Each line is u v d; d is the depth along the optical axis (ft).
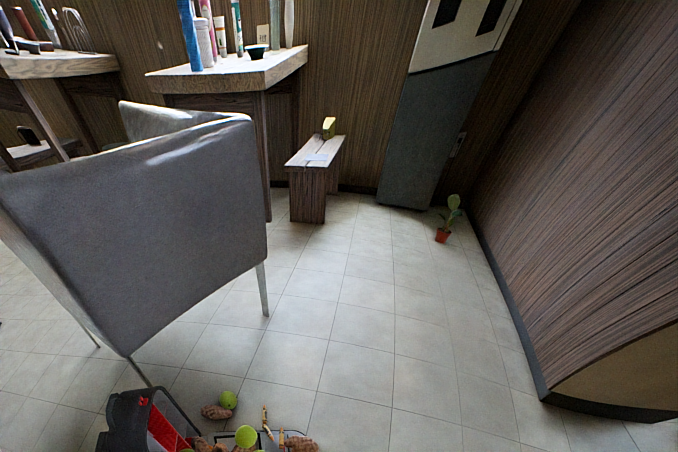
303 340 3.568
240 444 2.478
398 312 3.792
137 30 5.231
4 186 1.072
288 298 4.001
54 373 3.692
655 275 2.036
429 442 2.841
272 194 6.657
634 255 2.201
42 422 3.275
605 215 2.538
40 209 1.161
